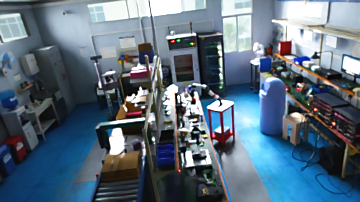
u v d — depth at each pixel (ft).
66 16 21.394
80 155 15.782
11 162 14.944
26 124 16.621
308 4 16.228
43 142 17.991
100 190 8.614
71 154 16.021
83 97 24.293
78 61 22.922
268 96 14.509
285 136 14.616
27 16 20.325
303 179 11.573
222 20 22.197
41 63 20.323
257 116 17.790
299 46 18.121
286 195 10.814
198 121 12.759
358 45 12.261
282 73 18.102
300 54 18.122
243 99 20.845
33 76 20.112
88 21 21.617
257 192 11.157
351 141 9.995
